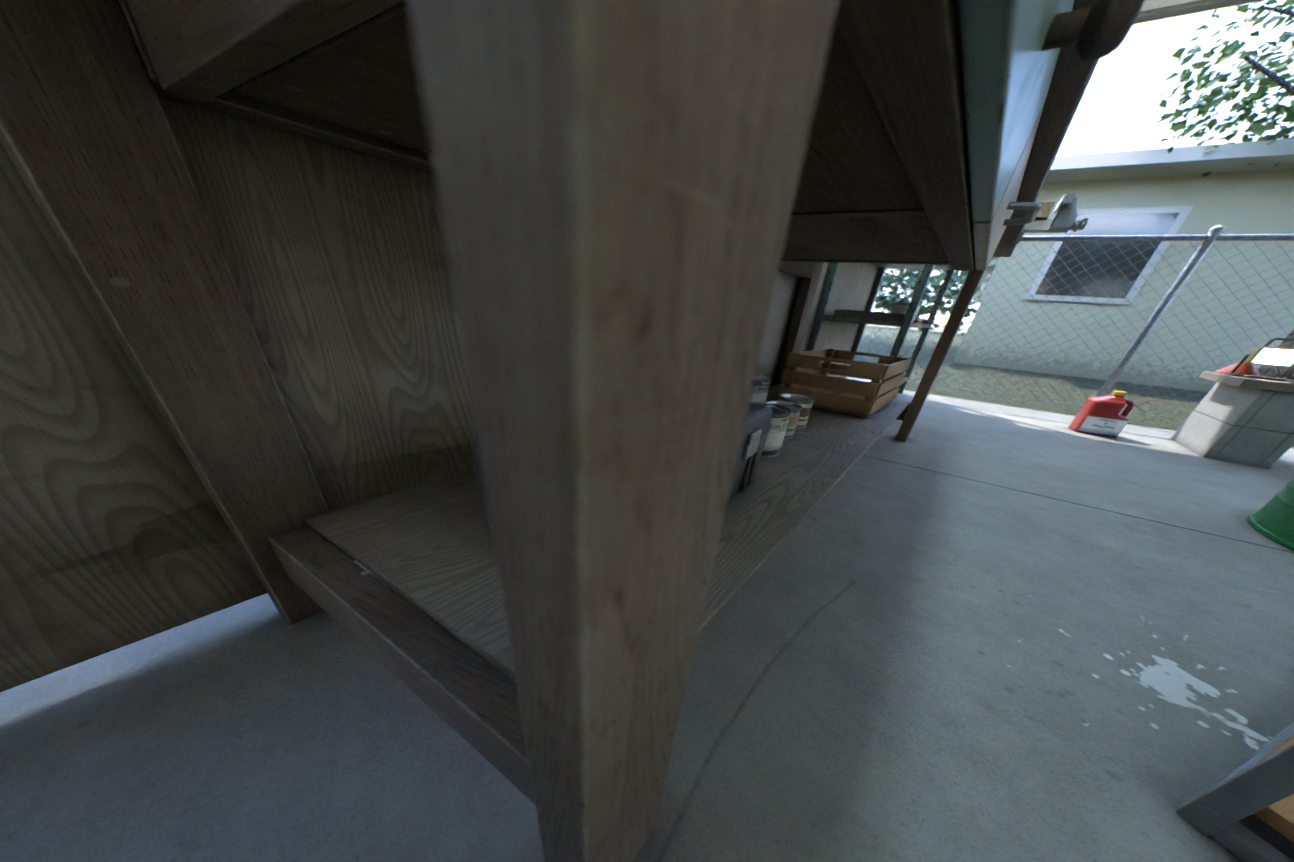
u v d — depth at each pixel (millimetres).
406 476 656
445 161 76
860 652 586
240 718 435
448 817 368
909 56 189
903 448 1549
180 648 509
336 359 524
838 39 204
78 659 444
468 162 74
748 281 117
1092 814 410
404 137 392
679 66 70
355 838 349
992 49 182
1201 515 1155
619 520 112
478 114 68
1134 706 535
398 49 244
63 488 392
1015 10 160
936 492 1167
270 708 447
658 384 101
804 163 376
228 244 415
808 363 1295
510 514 116
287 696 461
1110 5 223
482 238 79
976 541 916
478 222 78
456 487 624
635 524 120
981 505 1105
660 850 357
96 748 398
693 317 102
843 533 905
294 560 457
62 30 284
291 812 362
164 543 463
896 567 795
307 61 266
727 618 630
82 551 417
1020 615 689
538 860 344
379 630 374
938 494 1154
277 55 257
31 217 328
